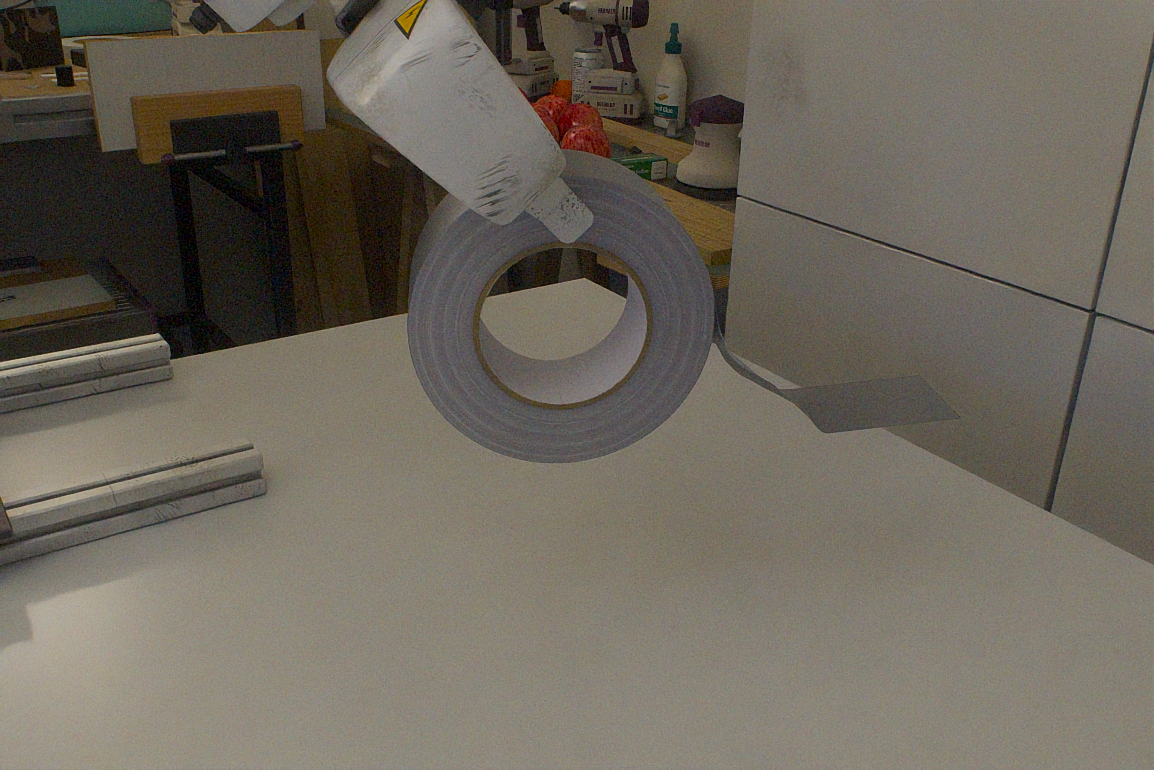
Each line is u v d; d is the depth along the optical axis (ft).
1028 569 2.194
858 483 2.496
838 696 1.834
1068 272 2.976
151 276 8.216
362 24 1.478
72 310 6.047
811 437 2.700
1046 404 3.121
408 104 1.216
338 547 2.203
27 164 7.458
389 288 8.701
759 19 3.692
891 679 1.877
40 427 2.644
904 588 2.124
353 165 8.461
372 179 8.554
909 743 1.737
